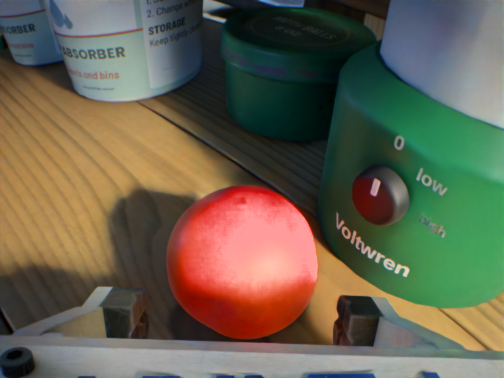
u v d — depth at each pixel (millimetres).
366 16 262
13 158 224
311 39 198
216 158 223
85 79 238
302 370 71
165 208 202
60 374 66
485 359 78
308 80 196
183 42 234
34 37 267
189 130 237
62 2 185
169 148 227
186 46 239
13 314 169
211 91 262
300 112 215
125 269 182
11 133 239
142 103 254
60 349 73
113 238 191
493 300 182
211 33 320
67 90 266
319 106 213
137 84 242
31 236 191
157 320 169
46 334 92
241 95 220
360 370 72
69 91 265
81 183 211
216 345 78
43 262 183
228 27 201
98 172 216
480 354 81
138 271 182
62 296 174
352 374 71
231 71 215
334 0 249
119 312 110
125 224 196
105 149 226
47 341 76
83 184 210
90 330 107
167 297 175
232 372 70
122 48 216
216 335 167
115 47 214
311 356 75
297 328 170
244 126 237
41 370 67
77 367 68
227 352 75
